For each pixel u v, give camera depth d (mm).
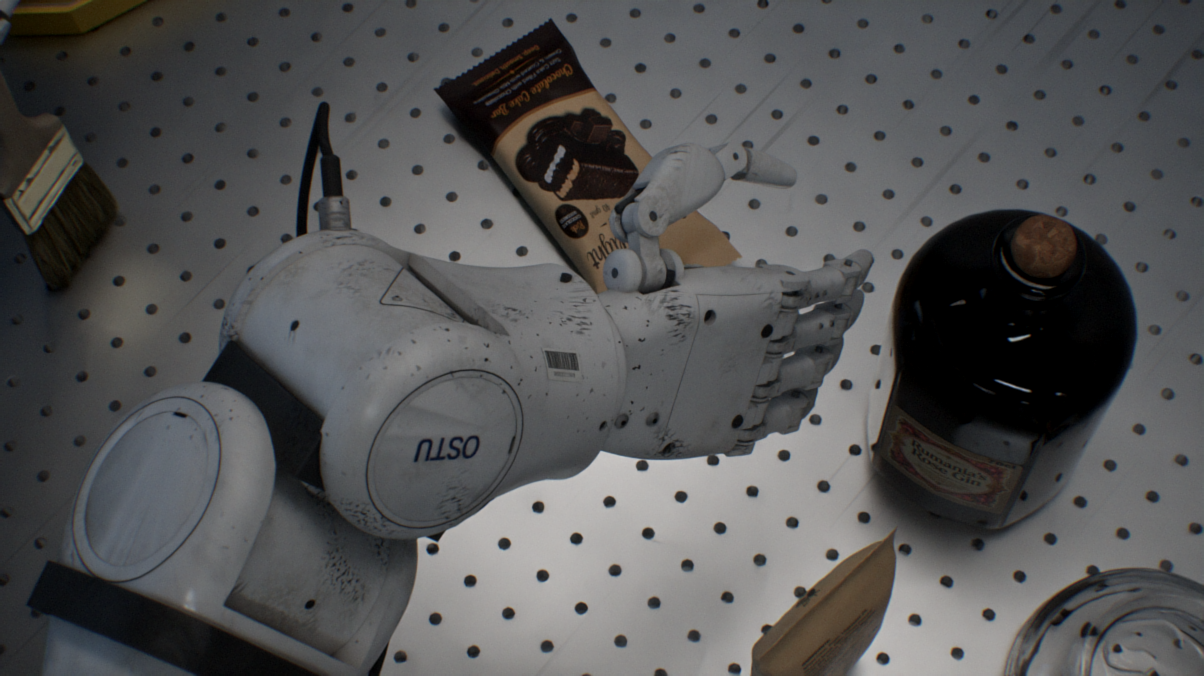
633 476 969
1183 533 947
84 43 1083
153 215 1038
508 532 960
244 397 637
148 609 602
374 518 627
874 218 1022
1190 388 977
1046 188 1025
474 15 1081
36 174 945
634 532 957
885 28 1068
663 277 724
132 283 1022
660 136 1046
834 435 974
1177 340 988
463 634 940
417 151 1048
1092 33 1066
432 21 1081
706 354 733
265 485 616
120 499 634
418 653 937
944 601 938
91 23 1079
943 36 1065
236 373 650
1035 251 774
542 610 943
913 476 919
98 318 1015
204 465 618
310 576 641
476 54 1079
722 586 945
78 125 1062
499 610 944
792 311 763
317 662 642
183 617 601
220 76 1082
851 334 996
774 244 1018
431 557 956
